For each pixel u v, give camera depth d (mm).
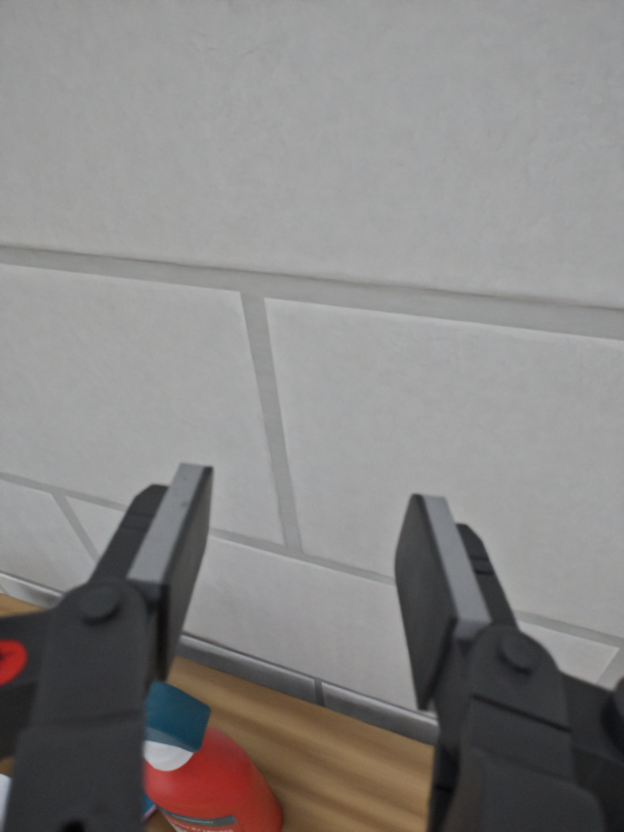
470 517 304
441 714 86
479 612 85
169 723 291
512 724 67
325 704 591
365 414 279
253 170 211
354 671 503
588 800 55
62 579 613
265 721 525
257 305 258
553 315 211
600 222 182
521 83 164
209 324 276
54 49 206
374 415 278
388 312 236
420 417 268
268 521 382
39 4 197
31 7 199
